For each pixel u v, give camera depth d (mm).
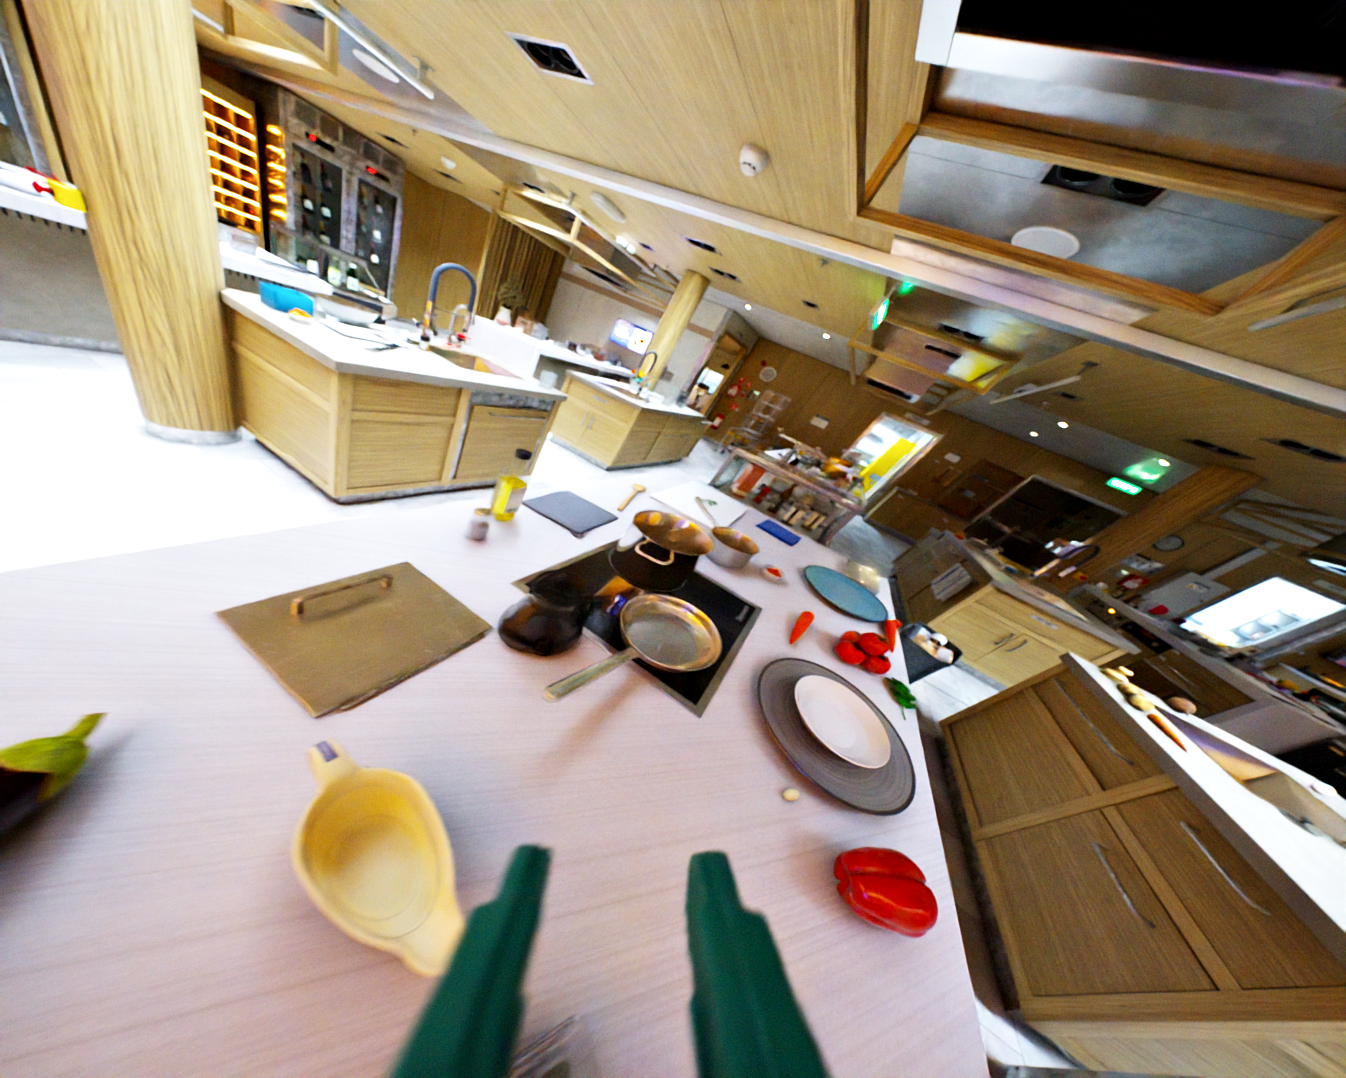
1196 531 5277
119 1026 213
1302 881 816
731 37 1099
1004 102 946
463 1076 58
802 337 5354
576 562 783
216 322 1589
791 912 386
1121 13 493
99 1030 210
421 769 372
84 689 329
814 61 1057
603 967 303
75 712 314
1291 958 758
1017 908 1165
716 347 5913
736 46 1117
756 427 7473
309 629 445
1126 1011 866
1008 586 2532
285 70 3200
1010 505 10362
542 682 508
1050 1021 945
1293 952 761
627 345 6203
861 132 882
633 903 344
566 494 1038
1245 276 1139
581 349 5989
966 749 1766
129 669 353
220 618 418
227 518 1506
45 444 1482
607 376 6334
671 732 517
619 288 5788
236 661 392
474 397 1937
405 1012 251
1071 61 531
